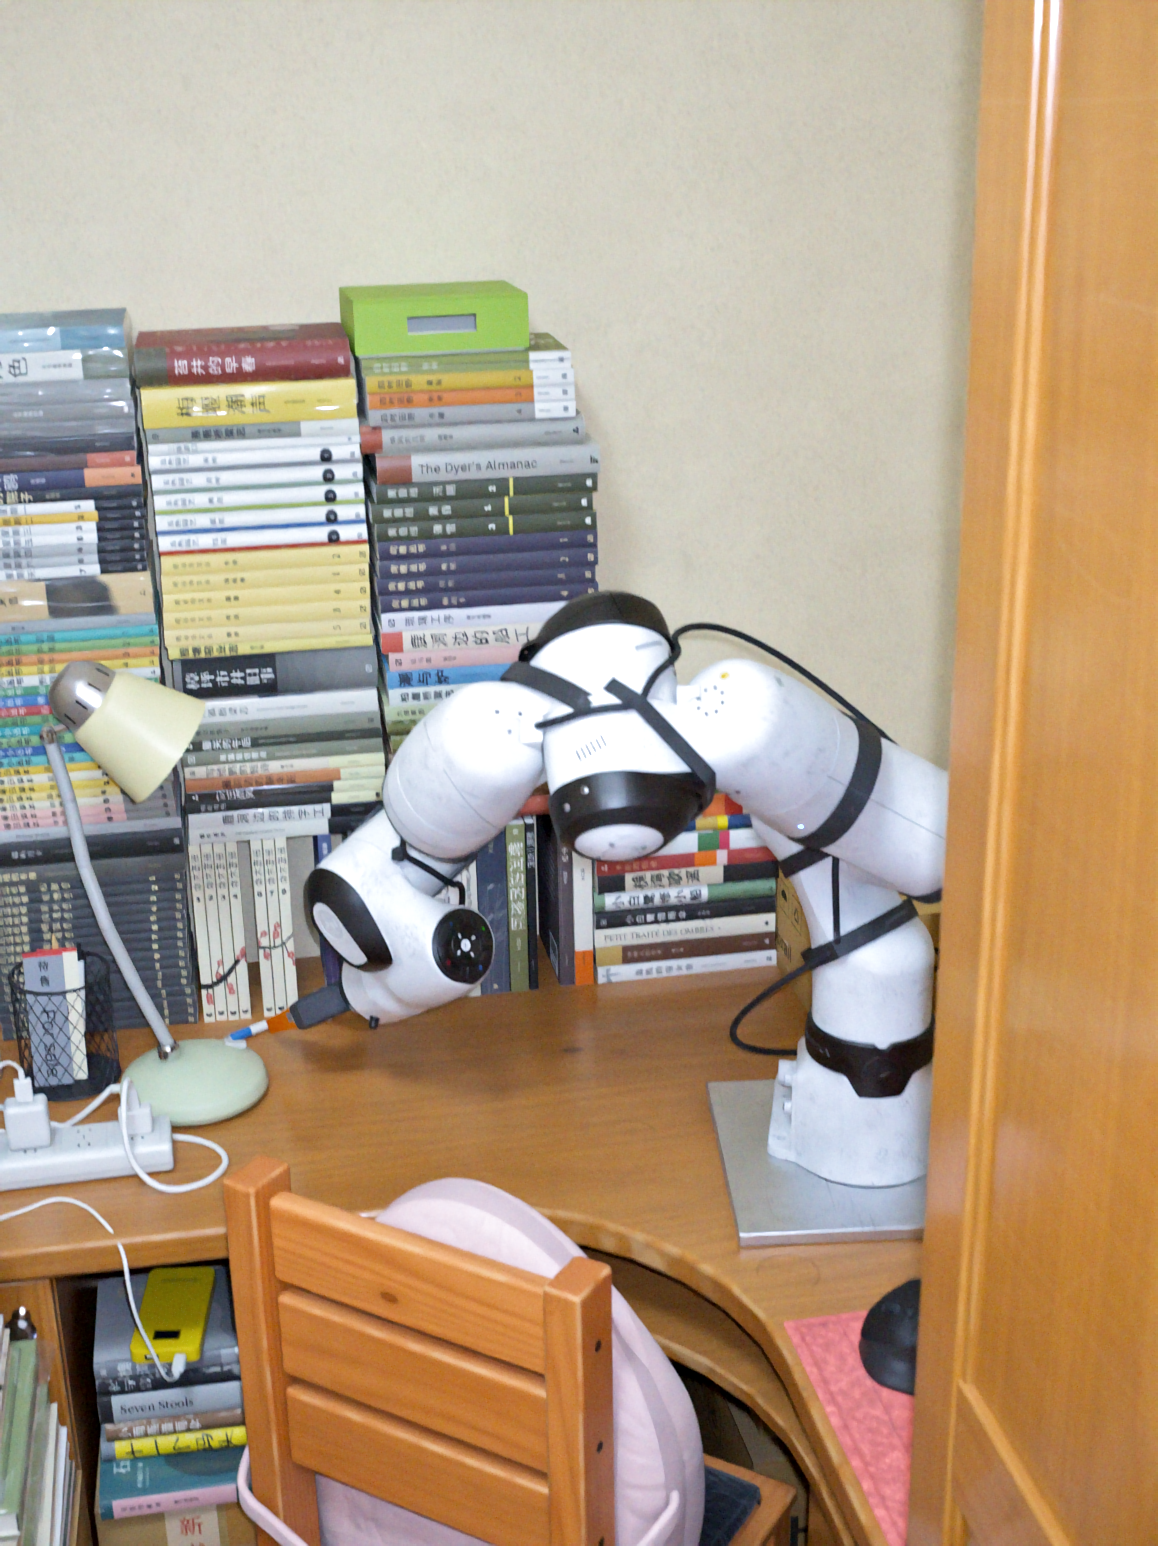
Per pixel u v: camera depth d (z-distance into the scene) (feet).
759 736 4.988
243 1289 5.368
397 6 6.585
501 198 6.863
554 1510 5.021
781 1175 6.028
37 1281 5.864
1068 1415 3.166
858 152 7.043
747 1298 5.520
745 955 7.469
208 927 7.023
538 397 6.590
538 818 7.572
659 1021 7.093
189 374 6.364
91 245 6.656
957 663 3.326
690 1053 6.864
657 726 4.925
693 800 4.979
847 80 6.950
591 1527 5.026
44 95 6.469
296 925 7.635
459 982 5.888
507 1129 6.399
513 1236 5.116
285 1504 5.604
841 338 7.263
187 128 6.589
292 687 6.795
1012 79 2.902
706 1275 5.660
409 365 6.459
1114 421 2.728
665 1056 6.846
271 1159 5.371
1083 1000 2.989
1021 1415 3.371
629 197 6.945
